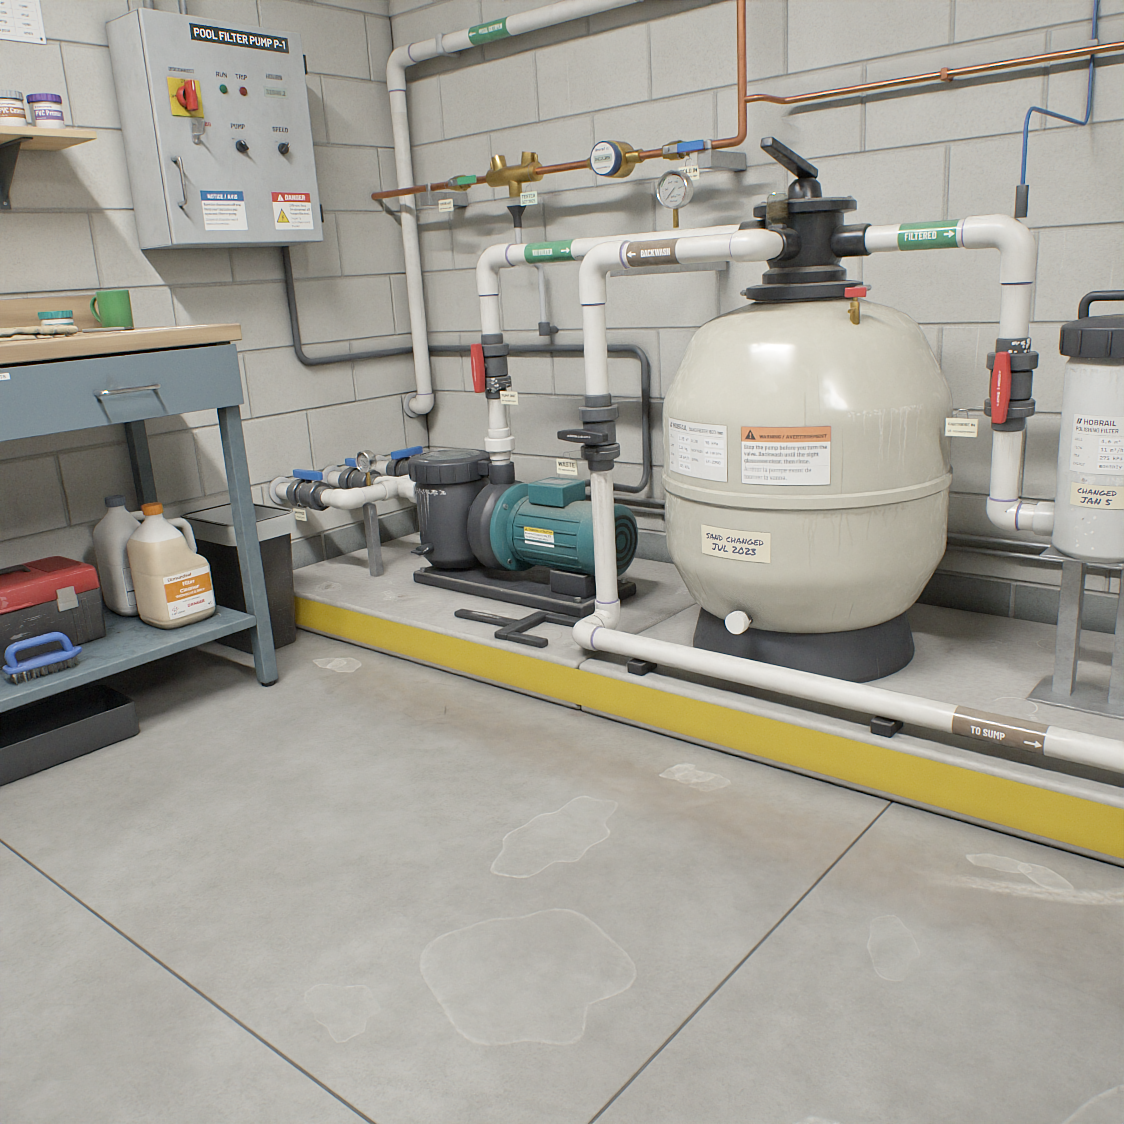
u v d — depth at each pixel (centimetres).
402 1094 122.3
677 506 208.8
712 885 160.4
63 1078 127.7
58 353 200.3
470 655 247.1
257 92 267.1
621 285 287.0
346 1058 128.6
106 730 223.4
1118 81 198.0
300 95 277.3
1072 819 160.6
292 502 301.9
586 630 223.2
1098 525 172.7
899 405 185.5
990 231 177.4
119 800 199.5
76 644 232.5
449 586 282.6
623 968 142.4
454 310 332.2
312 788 199.9
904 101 225.2
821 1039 126.9
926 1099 116.6
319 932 154.5
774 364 187.5
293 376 309.4
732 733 200.8
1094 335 165.1
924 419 188.5
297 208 281.4
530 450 325.7
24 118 227.8
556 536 255.4
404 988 141.0
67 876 173.7
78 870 175.3
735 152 248.9
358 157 317.0
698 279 270.5
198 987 143.6
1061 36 202.4
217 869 173.3
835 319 188.6
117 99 256.0
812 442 184.7
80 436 261.3
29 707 227.7
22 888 170.7
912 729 183.0
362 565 314.5
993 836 168.9
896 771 179.1
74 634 231.7
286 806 193.4
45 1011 140.2
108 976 147.0
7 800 202.0
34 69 240.5
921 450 189.9
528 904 158.5
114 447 268.8
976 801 170.6
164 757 217.3
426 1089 122.8
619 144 257.1
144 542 234.9
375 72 317.5
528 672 235.0
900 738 179.8
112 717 224.0
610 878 164.0
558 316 304.6
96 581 233.8
